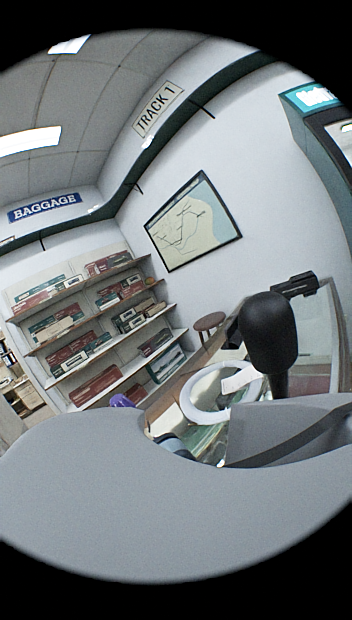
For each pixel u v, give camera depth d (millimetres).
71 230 1907
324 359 900
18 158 921
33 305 1290
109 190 2021
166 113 860
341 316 293
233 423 66
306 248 792
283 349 172
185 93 605
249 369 364
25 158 987
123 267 1960
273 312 171
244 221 1063
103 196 2190
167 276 2038
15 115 401
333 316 330
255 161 733
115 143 1456
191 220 1403
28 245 1595
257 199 896
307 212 669
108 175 1869
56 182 1676
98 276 1694
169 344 1991
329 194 461
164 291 2220
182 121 817
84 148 1345
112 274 2035
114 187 1917
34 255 1630
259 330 182
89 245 2016
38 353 1515
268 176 737
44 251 1700
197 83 466
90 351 1728
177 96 662
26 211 1584
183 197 1328
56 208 1815
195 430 425
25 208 1575
